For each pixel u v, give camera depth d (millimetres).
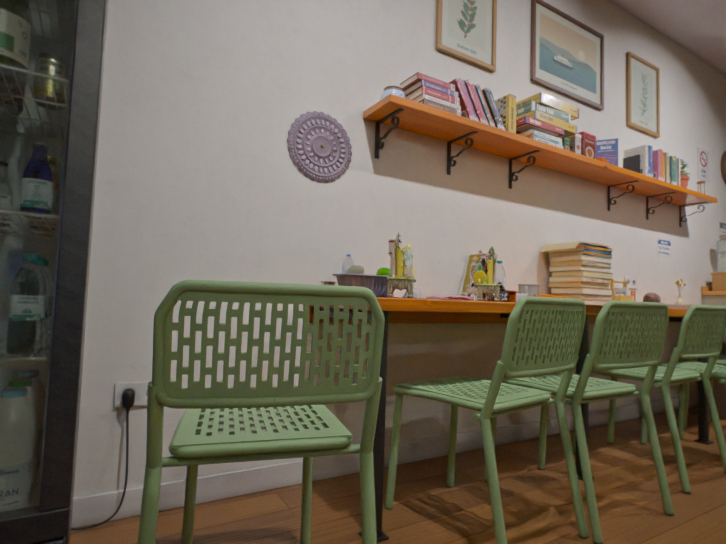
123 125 1530
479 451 2272
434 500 1692
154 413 805
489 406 1260
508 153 2426
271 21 1819
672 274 3417
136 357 1526
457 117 2030
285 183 1826
